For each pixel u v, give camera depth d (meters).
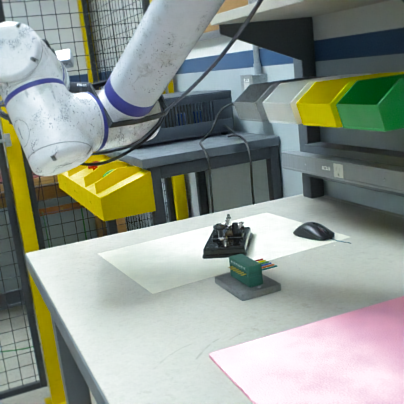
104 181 1.564
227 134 1.866
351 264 1.018
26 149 0.921
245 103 1.278
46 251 1.308
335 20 1.369
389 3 1.202
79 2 3.228
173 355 0.766
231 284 0.955
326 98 1.118
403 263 0.996
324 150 1.401
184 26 0.831
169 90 2.306
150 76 0.906
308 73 1.449
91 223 3.527
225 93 1.829
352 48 1.333
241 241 1.146
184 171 1.599
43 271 1.170
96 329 0.871
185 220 1.439
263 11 1.113
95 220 3.412
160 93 0.955
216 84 2.014
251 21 1.350
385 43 1.234
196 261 1.123
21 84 0.915
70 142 0.908
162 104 1.047
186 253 1.179
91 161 1.917
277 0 1.061
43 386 2.291
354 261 1.030
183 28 0.834
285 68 1.602
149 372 0.729
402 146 1.245
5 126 2.088
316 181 1.508
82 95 0.969
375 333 0.754
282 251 1.125
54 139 0.902
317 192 1.514
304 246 1.140
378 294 0.882
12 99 0.921
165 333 0.832
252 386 0.663
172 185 2.388
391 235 1.148
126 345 0.809
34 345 2.252
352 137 1.393
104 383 0.715
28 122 0.910
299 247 1.137
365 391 0.629
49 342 2.273
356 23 1.305
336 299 0.881
